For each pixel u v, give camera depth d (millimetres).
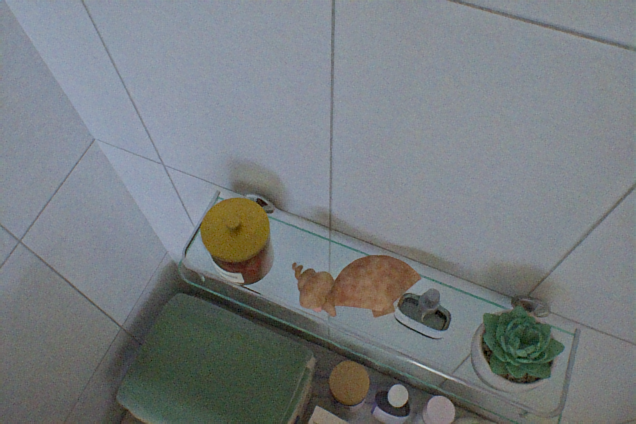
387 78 445
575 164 443
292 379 1056
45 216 761
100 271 941
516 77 392
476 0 354
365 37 418
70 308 897
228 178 730
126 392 1056
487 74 401
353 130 523
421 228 631
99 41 576
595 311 630
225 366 1073
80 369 997
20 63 631
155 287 1166
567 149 432
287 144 594
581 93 382
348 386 1140
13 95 637
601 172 439
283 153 614
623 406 839
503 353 581
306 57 464
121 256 988
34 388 883
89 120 754
